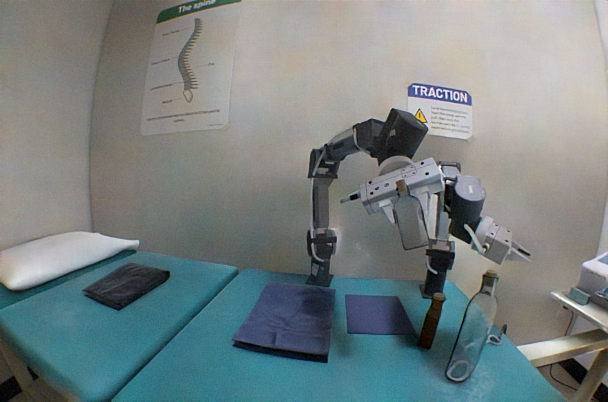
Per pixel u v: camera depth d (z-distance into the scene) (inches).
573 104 25.80
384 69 30.69
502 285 32.61
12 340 10.06
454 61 28.86
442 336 18.06
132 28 34.36
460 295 25.75
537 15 24.12
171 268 30.84
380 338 18.63
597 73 23.30
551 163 28.44
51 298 16.71
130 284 22.45
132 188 38.87
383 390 12.80
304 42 31.49
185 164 36.65
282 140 34.13
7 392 16.54
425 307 23.47
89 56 33.55
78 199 38.00
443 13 27.62
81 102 35.00
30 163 25.81
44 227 29.66
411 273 34.46
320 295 23.95
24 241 25.22
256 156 34.95
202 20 32.50
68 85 30.68
